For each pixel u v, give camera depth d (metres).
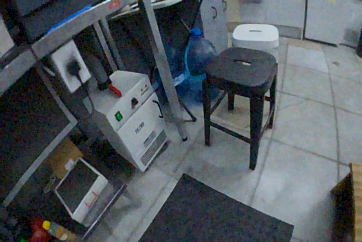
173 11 1.242
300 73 1.181
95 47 0.987
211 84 0.683
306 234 0.480
